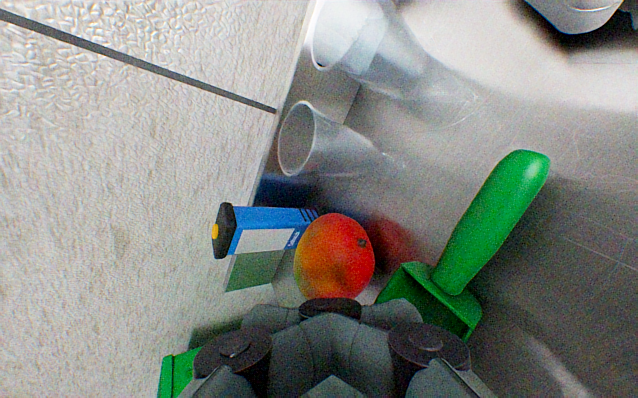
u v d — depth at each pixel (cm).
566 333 13.3
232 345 5.0
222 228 23.3
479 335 16.8
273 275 46.4
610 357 12.0
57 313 30.6
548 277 14.1
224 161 29.4
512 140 16.0
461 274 14.9
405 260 22.2
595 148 12.9
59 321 31.5
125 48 19.0
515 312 15.2
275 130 27.2
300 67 24.1
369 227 26.4
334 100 28.6
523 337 14.8
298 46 23.7
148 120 22.8
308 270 21.5
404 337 5.1
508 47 16.6
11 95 17.5
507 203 12.8
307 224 30.1
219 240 24.2
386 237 24.3
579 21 11.9
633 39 12.1
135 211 27.6
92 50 18.1
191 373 45.4
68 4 16.3
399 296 20.5
